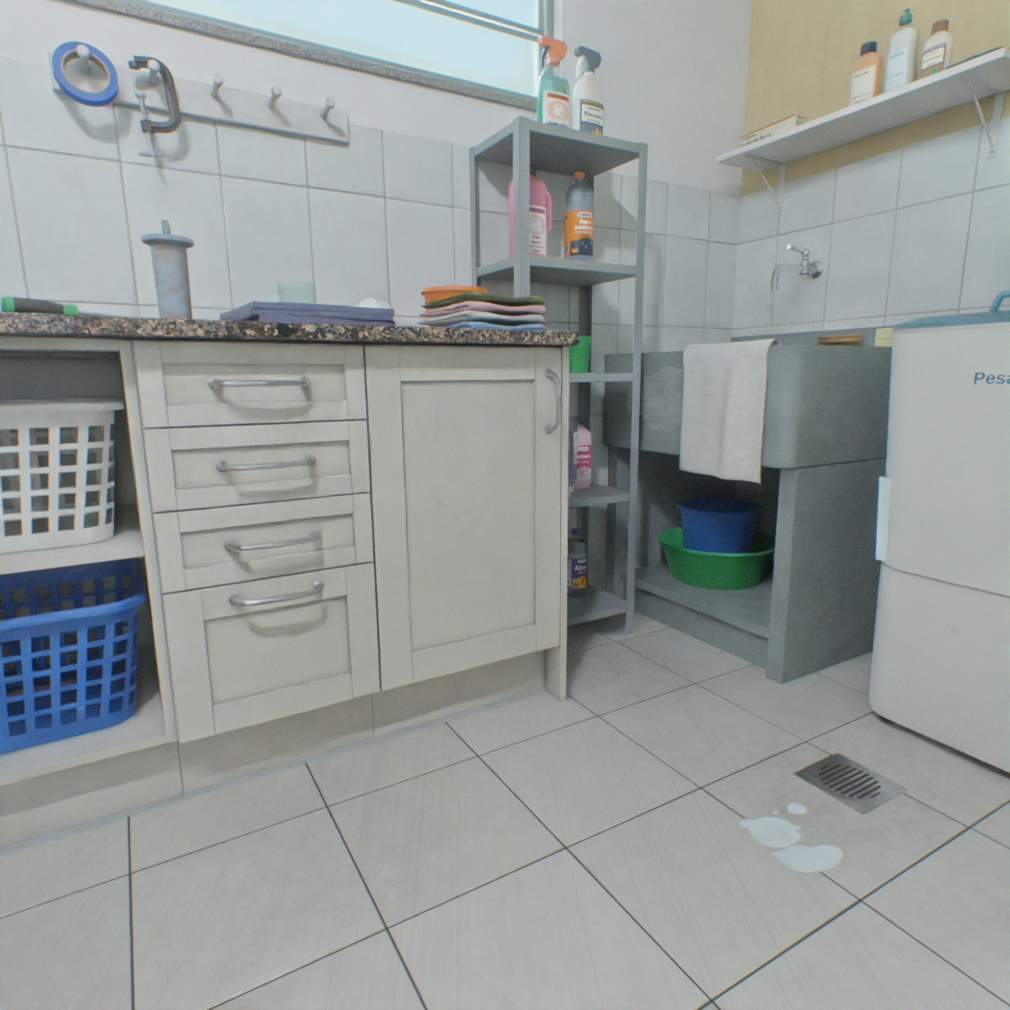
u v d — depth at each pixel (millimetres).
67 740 1199
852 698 1669
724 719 1571
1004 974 907
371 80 1692
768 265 2327
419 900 1038
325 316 1219
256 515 1214
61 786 1183
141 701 1339
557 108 1785
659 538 2231
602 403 2233
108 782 1220
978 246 1770
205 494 1164
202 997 882
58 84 1335
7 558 1086
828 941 959
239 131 1557
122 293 1492
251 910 1023
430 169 1803
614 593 2319
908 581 1441
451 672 1484
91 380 1471
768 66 2254
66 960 942
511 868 1103
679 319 2346
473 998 875
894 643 1483
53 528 1138
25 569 1075
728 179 2361
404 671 1423
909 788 1308
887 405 1782
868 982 895
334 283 1722
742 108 2340
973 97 1642
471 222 1876
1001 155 1707
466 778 1349
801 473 1642
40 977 917
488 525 1480
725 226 2386
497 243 1940
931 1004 865
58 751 1164
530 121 1635
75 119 1401
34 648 1499
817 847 1145
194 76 1498
